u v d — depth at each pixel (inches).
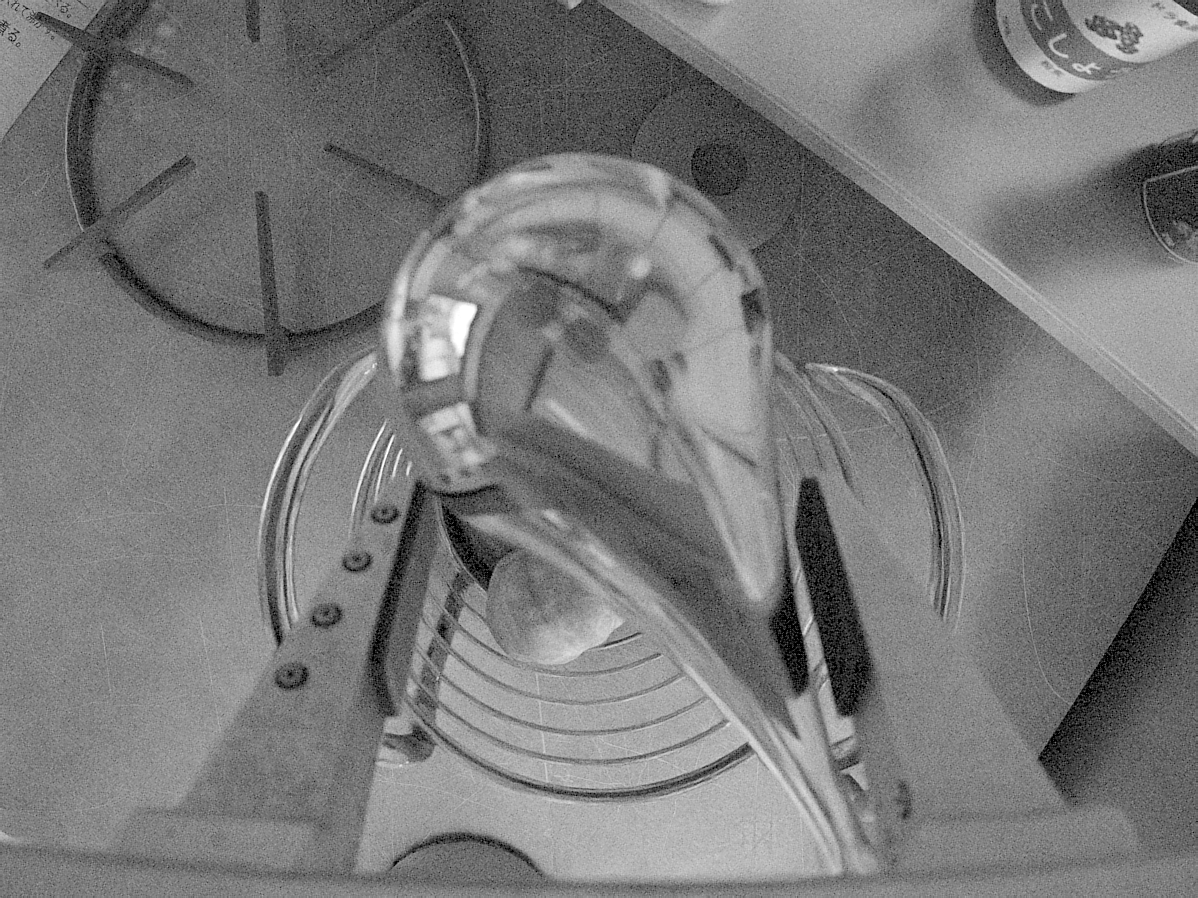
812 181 16.56
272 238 15.61
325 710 3.43
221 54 15.23
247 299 15.64
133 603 15.83
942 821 2.92
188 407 15.68
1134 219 9.00
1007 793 3.06
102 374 15.46
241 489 15.89
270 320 14.31
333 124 15.56
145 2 14.99
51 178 15.07
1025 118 8.78
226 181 15.43
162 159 15.27
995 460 17.39
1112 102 8.88
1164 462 17.84
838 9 8.49
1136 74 8.89
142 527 15.74
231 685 16.14
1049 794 3.05
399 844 16.72
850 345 16.88
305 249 15.69
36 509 15.50
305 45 15.39
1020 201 8.84
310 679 3.56
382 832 16.66
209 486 15.82
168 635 15.94
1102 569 17.86
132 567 15.78
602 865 17.18
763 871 17.57
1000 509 17.49
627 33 15.98
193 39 15.15
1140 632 18.56
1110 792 16.77
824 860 17.69
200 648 16.03
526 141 15.95
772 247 16.58
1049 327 9.48
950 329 17.08
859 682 3.75
